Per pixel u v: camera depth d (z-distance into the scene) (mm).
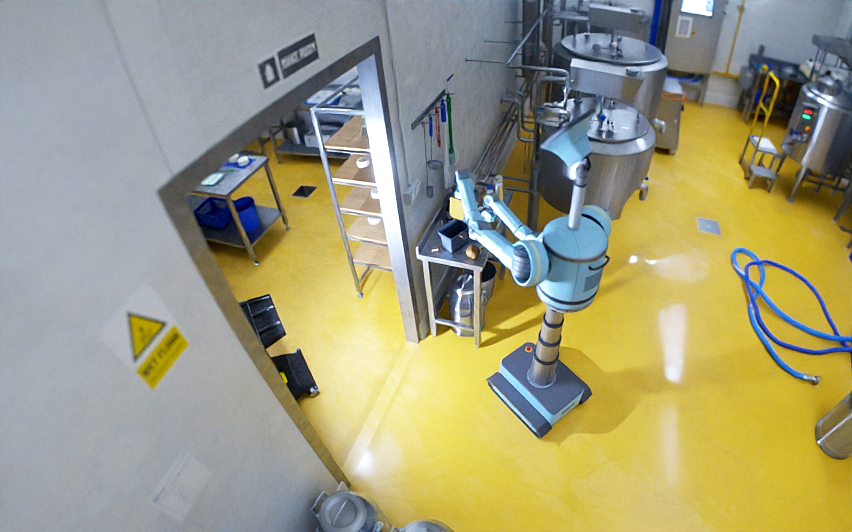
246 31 1163
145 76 894
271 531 1796
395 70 2090
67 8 660
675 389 2862
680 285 3580
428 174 2889
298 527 2041
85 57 735
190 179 1109
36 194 707
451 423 2880
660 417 2723
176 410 1191
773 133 5617
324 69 1576
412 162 2593
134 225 966
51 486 790
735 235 3992
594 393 2931
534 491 2477
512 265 1973
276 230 4636
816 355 2852
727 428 2574
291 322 3656
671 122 4901
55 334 795
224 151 1207
